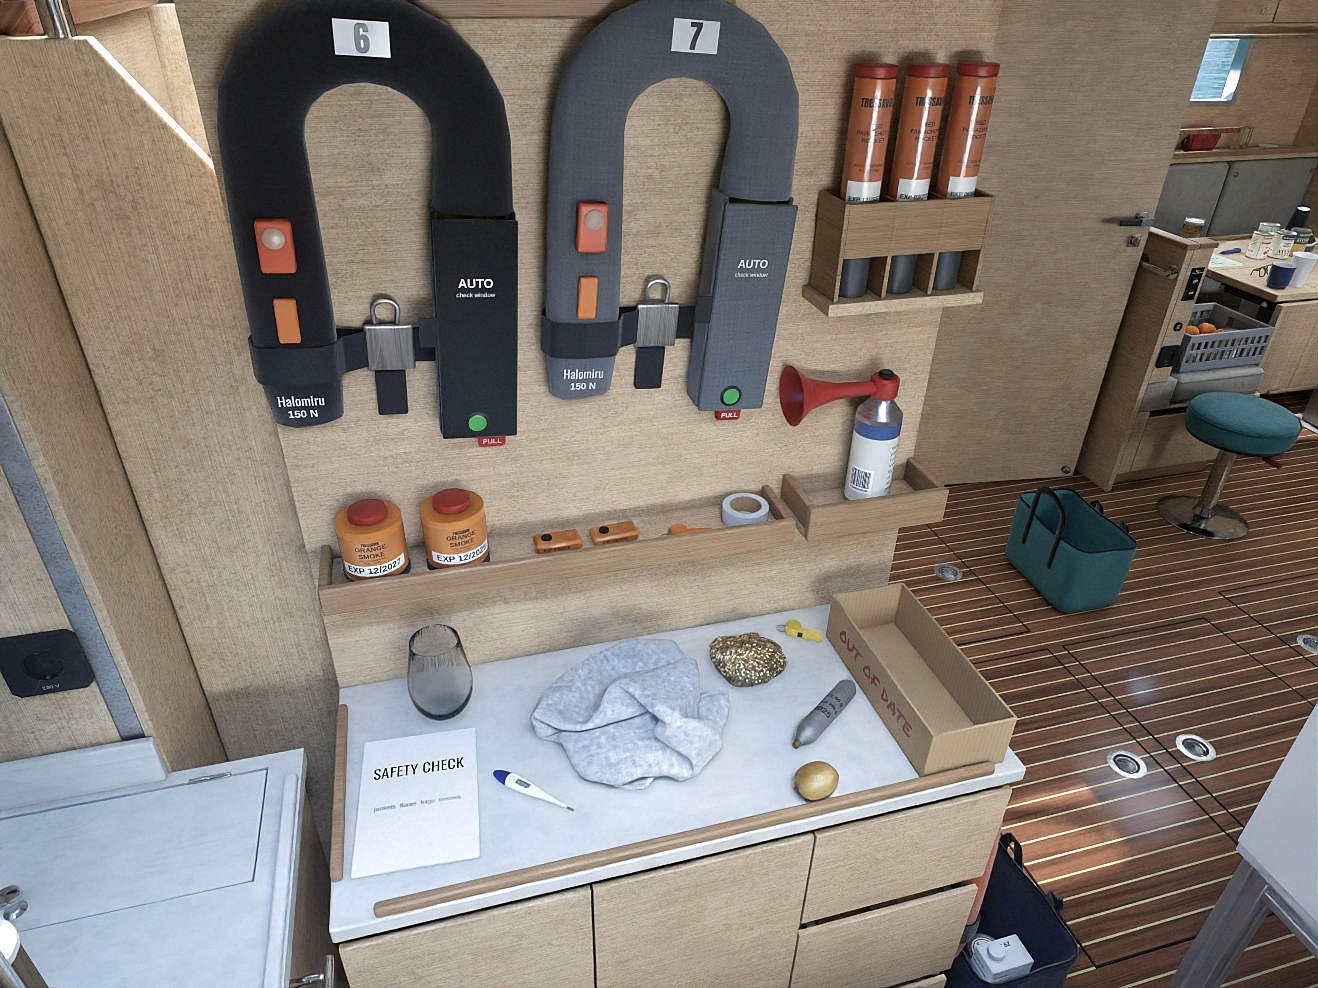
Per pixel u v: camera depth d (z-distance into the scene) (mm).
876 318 1202
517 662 1333
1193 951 1431
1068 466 3580
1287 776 1205
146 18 1401
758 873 1146
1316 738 1156
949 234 1079
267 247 878
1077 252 3080
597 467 1206
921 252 1082
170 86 1471
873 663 1241
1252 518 3365
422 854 1042
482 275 959
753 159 981
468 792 1120
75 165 912
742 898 1166
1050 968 1590
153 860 1013
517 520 1216
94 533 979
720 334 1081
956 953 1472
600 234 962
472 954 1070
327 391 998
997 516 3354
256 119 830
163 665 1145
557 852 1051
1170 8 2692
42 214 927
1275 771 2309
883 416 1205
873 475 1250
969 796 1197
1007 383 3325
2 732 1028
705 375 1107
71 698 1029
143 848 1027
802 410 1196
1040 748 2367
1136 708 2498
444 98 863
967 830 1230
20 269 882
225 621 1241
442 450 1130
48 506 905
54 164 907
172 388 1055
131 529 1095
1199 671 2633
